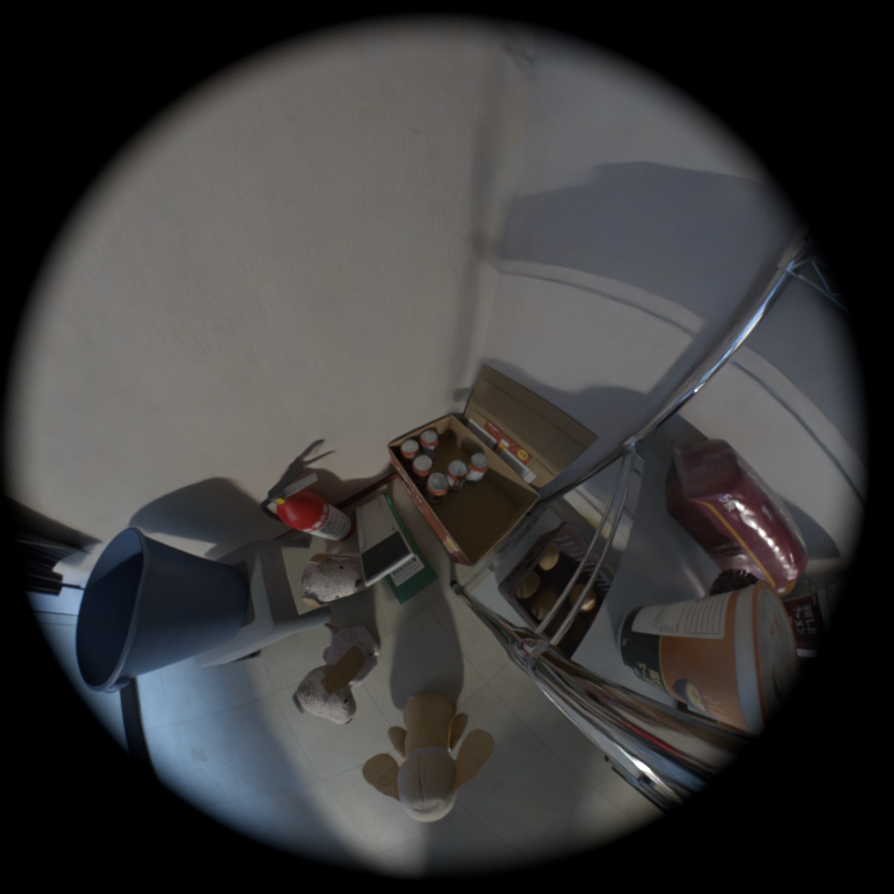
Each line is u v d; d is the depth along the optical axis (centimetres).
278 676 22.1
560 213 15.7
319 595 25.9
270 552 33.4
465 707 23.0
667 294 11.6
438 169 11.8
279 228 10.0
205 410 16.6
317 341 22.9
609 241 13.6
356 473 52.6
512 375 45.0
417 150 8.9
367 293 22.3
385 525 43.1
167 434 13.2
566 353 30.4
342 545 51.9
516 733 16.4
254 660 22.8
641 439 22.2
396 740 13.5
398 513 61.0
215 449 20.6
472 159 11.4
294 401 26.7
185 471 17.6
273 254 11.7
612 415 27.7
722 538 6.8
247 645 16.8
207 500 23.3
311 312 19.5
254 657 22.4
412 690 26.1
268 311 15.8
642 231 9.3
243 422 22.2
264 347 18.3
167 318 7.5
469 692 25.9
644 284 13.5
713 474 8.6
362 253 17.6
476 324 40.4
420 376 42.1
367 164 8.7
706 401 12.5
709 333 9.1
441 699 23.3
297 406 27.7
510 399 46.9
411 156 9.4
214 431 19.1
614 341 21.8
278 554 35.5
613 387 25.5
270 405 24.1
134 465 9.9
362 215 13.7
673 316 12.4
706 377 10.7
